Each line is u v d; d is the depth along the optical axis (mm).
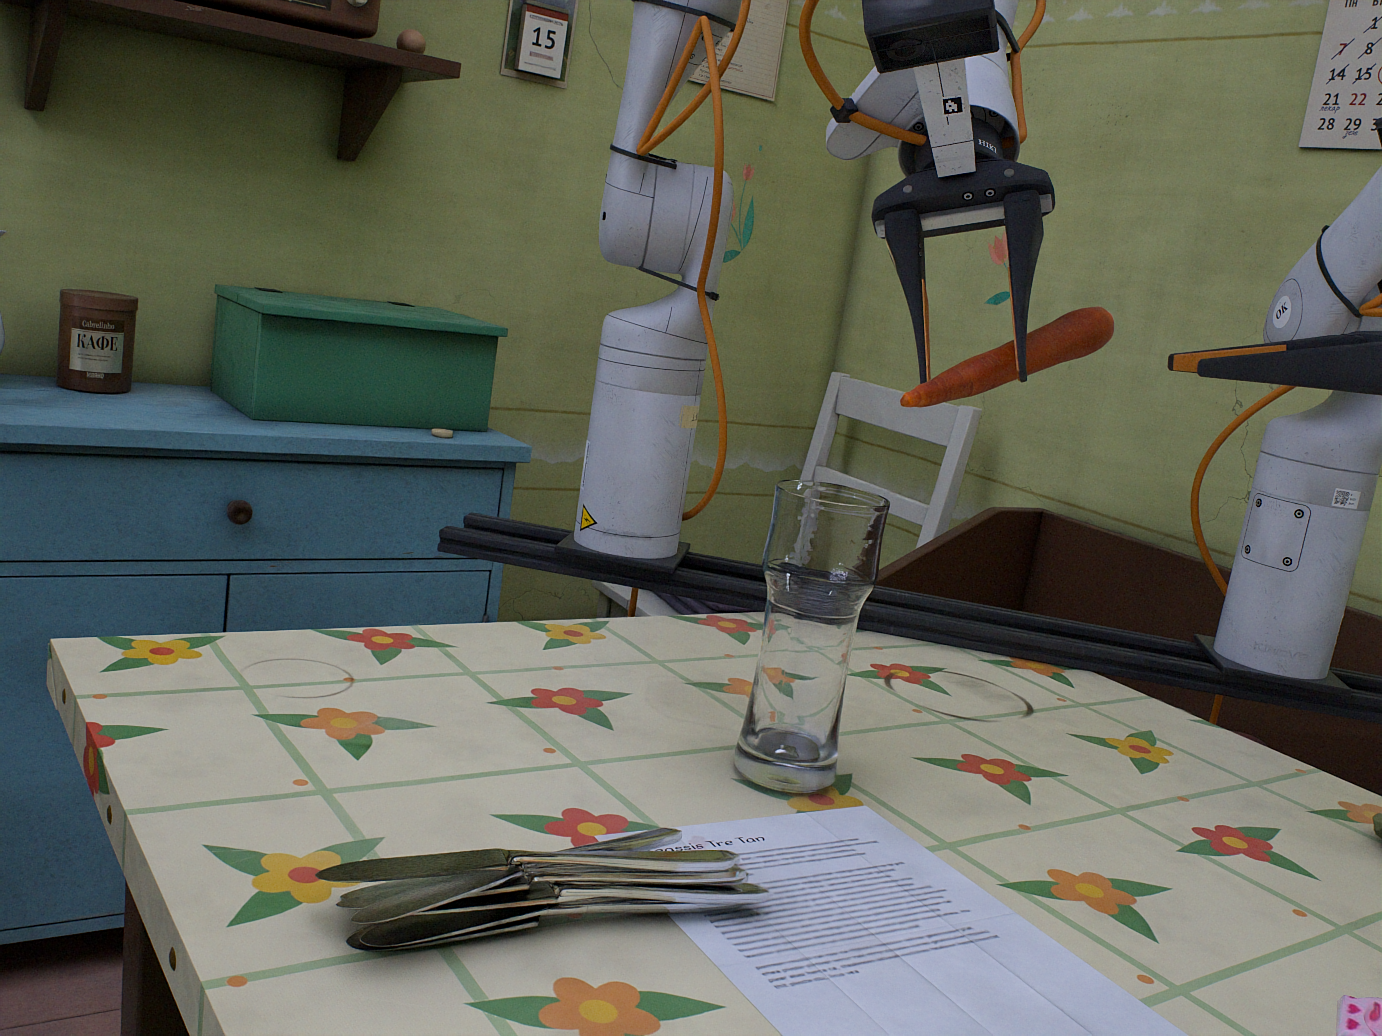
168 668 746
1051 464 2101
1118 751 857
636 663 889
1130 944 590
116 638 781
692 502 2441
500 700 780
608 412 1067
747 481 2502
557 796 658
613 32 2111
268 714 703
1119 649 1049
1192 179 1886
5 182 1678
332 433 1655
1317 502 992
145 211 1785
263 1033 433
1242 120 1818
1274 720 1714
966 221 757
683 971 513
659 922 548
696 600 2086
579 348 2224
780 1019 489
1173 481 1909
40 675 1516
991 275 2213
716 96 922
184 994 477
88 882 1609
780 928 558
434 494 1743
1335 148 1703
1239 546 1052
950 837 680
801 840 649
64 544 1494
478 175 2044
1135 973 564
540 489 2250
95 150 1730
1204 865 691
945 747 816
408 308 1901
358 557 1705
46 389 1658
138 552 1544
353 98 1857
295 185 1890
